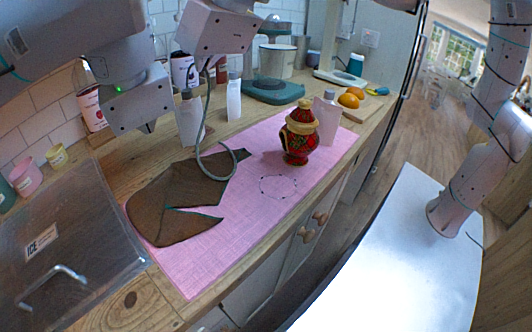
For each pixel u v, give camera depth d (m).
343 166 0.411
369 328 0.304
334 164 0.411
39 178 0.329
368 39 0.766
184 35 0.240
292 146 0.352
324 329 0.313
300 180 0.374
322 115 0.416
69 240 0.233
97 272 0.208
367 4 0.674
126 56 0.186
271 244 0.285
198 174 0.363
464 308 0.279
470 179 0.350
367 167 1.206
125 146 0.440
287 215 0.322
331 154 0.434
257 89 0.619
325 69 0.823
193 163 0.376
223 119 0.527
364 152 1.090
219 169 0.372
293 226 0.323
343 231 1.318
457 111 3.781
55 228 0.241
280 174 0.384
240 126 0.503
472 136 2.397
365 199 1.525
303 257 0.951
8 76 0.059
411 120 2.723
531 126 0.163
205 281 0.239
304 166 0.403
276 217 0.316
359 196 1.546
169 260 0.255
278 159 0.415
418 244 0.439
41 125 0.341
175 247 0.270
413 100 3.538
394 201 0.549
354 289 0.371
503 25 0.125
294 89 0.635
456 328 0.249
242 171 0.386
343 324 0.317
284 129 0.363
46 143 0.375
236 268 0.257
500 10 0.111
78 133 0.456
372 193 1.572
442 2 2.553
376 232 0.474
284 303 0.980
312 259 1.175
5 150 0.260
